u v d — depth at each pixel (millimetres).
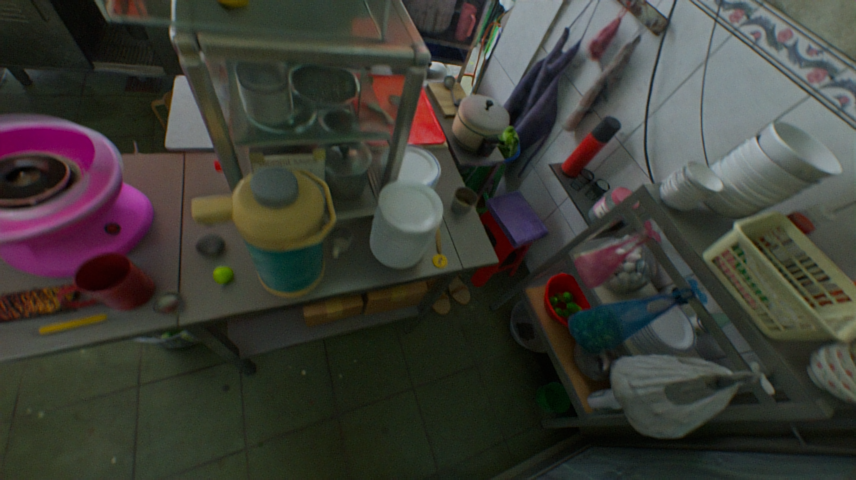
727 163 754
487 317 1560
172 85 1799
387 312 1168
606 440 1227
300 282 682
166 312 648
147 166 804
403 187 743
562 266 1541
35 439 962
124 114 1622
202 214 490
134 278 596
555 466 1189
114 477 964
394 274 826
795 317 672
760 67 820
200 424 1078
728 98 886
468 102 1084
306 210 523
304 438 1131
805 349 661
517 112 1637
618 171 1209
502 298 1474
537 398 1400
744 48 841
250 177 525
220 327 1242
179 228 745
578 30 1268
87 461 966
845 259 742
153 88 1750
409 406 1269
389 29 527
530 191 1662
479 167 1491
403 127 634
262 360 1221
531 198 1663
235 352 933
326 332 1078
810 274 688
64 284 630
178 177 810
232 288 707
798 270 722
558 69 1335
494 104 1116
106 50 1650
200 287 691
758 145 697
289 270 618
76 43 1461
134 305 629
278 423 1134
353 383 1260
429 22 1768
